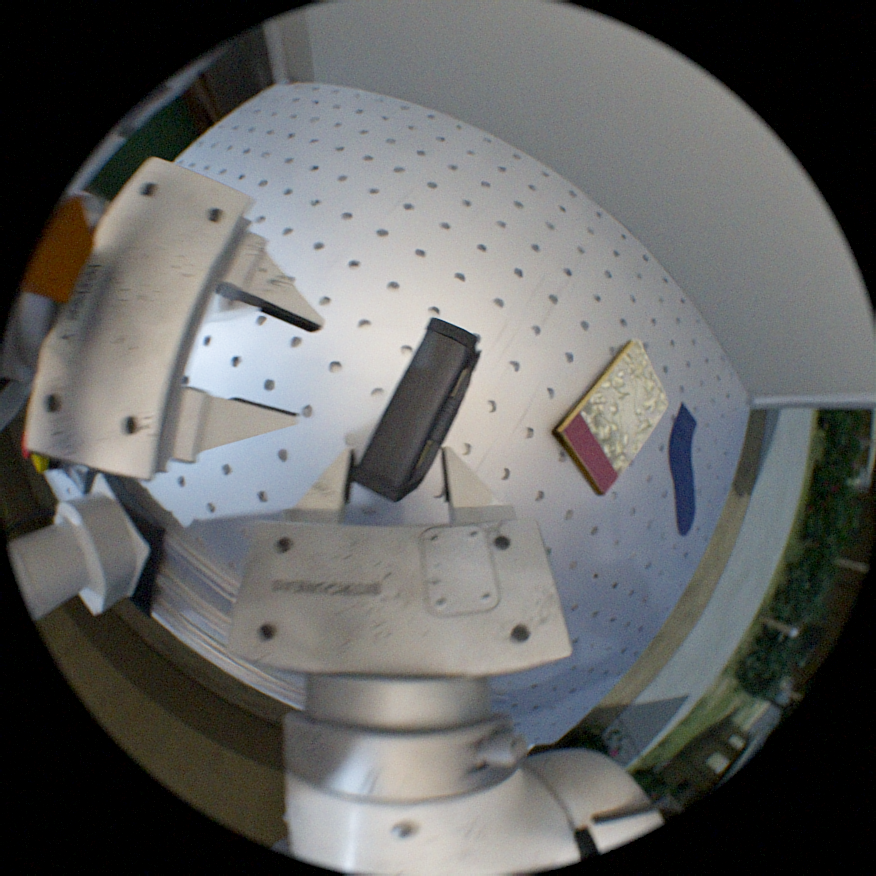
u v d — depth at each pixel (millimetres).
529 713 341
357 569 95
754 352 322
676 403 357
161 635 926
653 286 346
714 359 379
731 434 396
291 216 260
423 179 284
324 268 272
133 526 211
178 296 67
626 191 273
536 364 314
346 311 279
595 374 328
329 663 68
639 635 372
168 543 229
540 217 311
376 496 290
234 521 265
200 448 91
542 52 117
